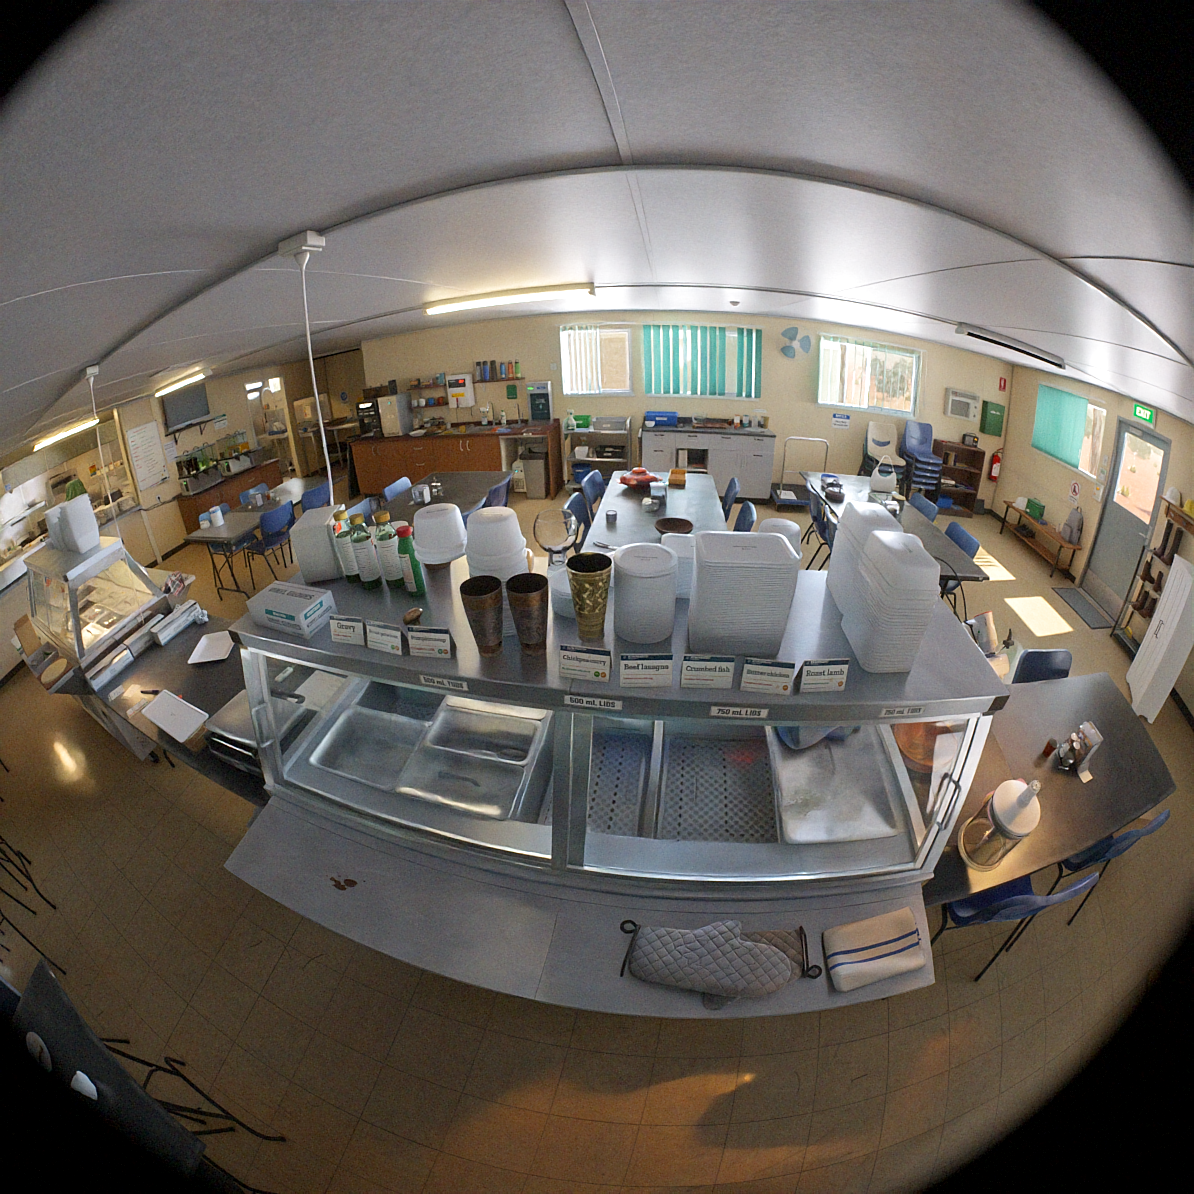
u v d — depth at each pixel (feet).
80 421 10.775
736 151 1.988
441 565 3.849
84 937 2.259
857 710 2.154
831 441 16.958
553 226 4.105
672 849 2.900
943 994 2.292
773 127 1.558
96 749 6.148
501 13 0.745
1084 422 8.425
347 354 25.689
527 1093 2.447
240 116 0.932
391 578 3.530
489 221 3.713
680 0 0.639
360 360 25.730
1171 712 3.253
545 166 2.421
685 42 0.917
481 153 2.097
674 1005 1.838
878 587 2.245
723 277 7.441
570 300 12.366
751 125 1.592
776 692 2.297
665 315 16.331
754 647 2.588
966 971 2.404
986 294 3.787
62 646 5.053
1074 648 7.073
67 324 2.074
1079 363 5.382
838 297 7.853
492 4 0.683
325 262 4.057
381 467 19.820
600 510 10.737
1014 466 13.697
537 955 2.253
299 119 1.171
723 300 11.653
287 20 0.462
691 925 2.368
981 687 1.992
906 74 0.649
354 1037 2.855
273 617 3.006
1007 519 14.490
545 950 2.288
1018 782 2.364
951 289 4.299
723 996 1.788
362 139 1.587
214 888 4.339
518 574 2.725
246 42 0.477
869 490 11.577
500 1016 3.420
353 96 1.134
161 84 0.425
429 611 3.279
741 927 2.204
